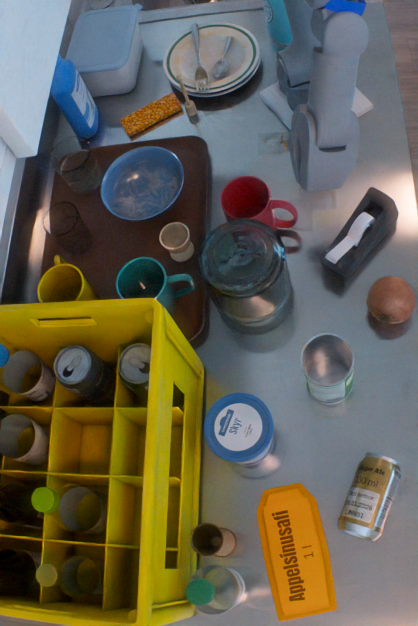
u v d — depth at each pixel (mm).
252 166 1190
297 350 1048
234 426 924
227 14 1350
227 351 1070
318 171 947
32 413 998
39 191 1236
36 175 1223
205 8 1370
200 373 1040
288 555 918
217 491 991
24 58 483
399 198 1109
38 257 1211
